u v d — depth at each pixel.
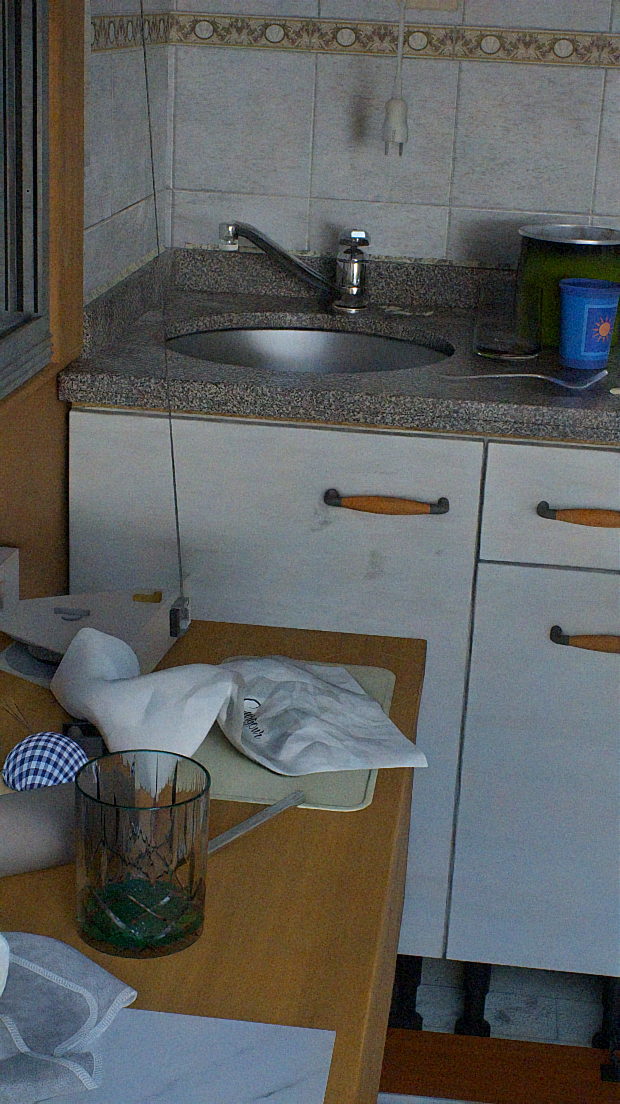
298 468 1.971
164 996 0.958
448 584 1.993
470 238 2.439
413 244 2.451
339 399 1.909
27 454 1.847
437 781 2.072
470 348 2.174
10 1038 0.879
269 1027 0.929
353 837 1.149
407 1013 2.249
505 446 1.934
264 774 1.231
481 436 1.954
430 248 2.450
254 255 2.462
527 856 2.089
